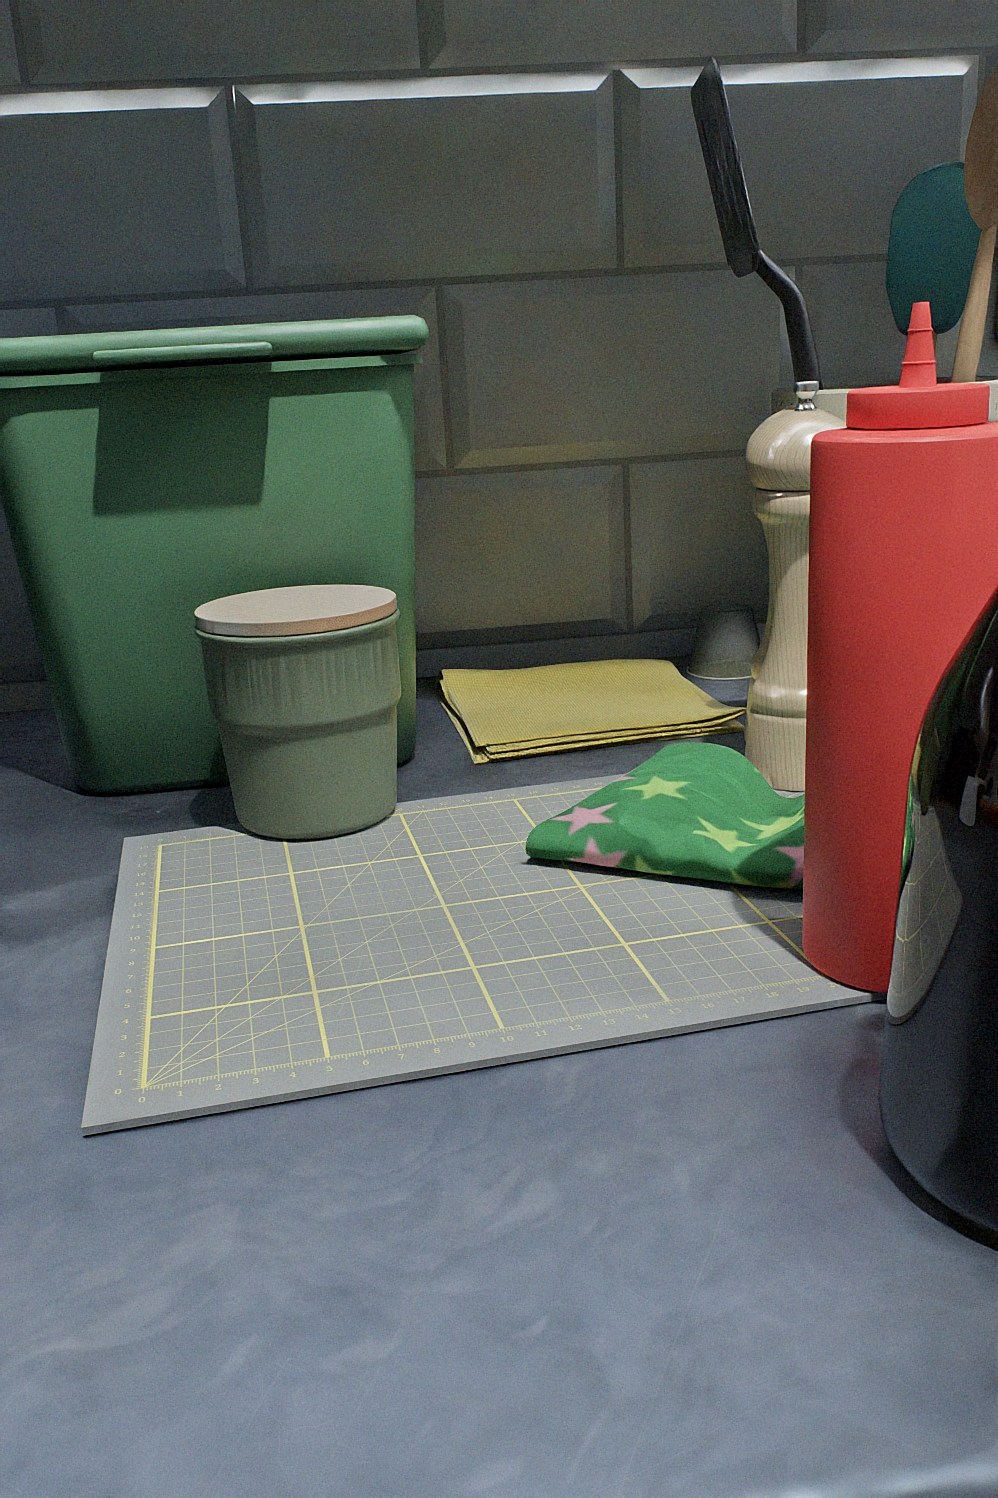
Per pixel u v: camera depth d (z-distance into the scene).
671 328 0.745
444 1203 0.294
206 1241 0.286
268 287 0.718
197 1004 0.387
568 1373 0.243
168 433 0.540
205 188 0.696
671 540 0.782
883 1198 0.286
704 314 0.745
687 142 0.717
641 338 0.745
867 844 0.357
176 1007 0.386
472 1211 0.290
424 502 0.758
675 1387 0.238
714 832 0.467
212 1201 0.299
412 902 0.451
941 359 0.768
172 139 0.687
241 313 0.717
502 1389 0.240
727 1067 0.342
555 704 0.686
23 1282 0.276
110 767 0.589
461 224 0.716
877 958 0.365
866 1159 0.300
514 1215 0.288
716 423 0.764
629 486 0.773
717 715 0.635
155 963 0.416
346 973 0.401
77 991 0.407
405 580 0.584
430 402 0.743
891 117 0.725
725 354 0.753
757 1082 0.334
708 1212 0.285
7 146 0.679
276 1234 0.287
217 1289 0.270
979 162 0.569
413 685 0.609
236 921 0.445
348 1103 0.336
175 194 0.695
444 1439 0.229
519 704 0.689
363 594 0.527
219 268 0.709
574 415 0.753
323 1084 0.340
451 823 0.526
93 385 0.530
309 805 0.508
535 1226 0.284
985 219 0.586
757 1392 0.235
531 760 0.612
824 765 0.362
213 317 0.716
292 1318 0.261
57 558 0.553
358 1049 0.356
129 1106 0.335
